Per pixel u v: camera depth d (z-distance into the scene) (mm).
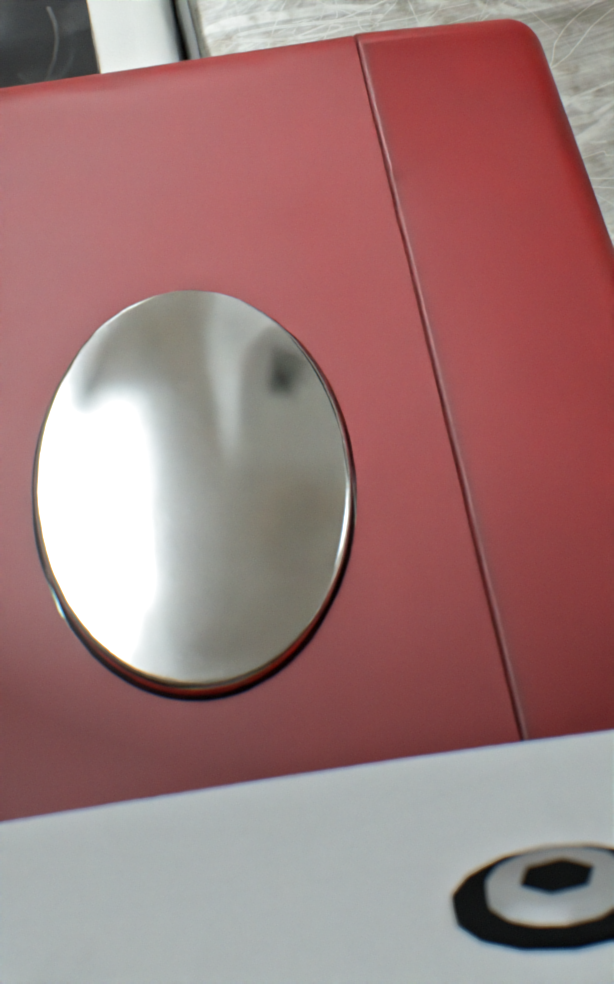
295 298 135
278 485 122
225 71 153
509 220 139
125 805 55
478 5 491
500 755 54
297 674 115
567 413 127
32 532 123
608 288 135
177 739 112
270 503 121
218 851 50
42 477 125
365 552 120
